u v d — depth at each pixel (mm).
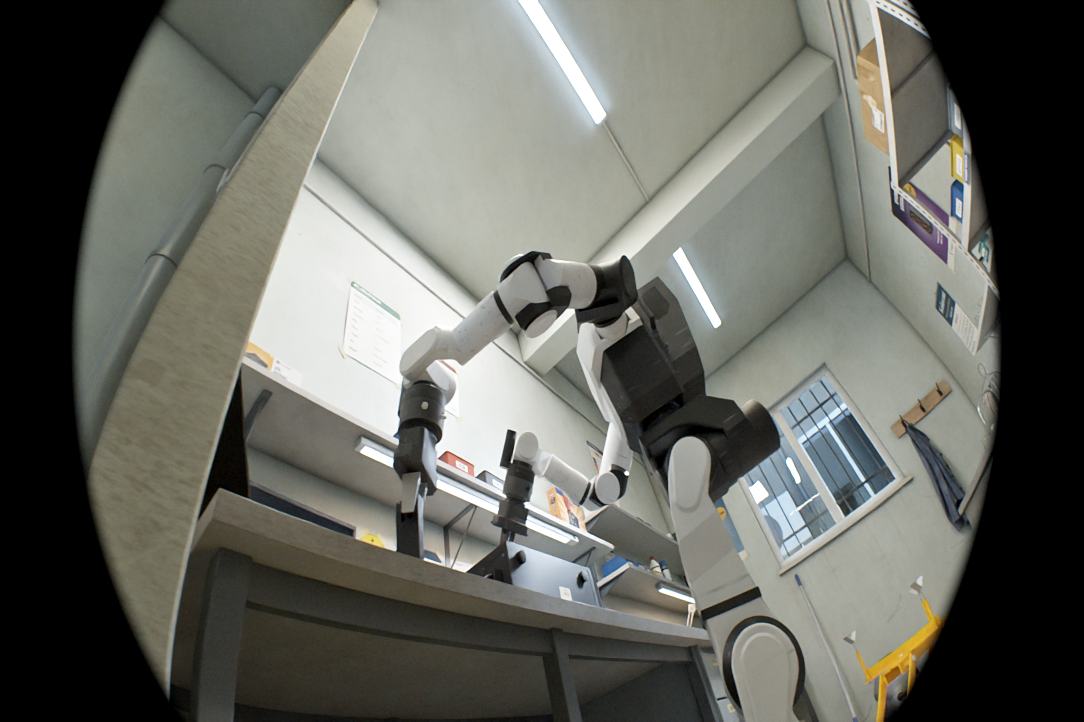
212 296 435
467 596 629
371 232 2353
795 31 2447
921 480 2789
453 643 627
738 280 3656
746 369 4140
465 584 635
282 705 802
